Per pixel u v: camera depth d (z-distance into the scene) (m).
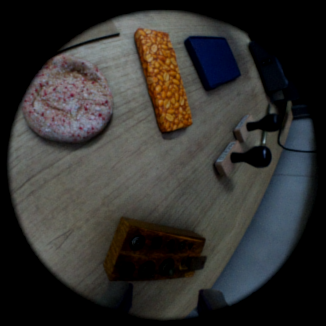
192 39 0.168
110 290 0.060
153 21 0.148
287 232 0.238
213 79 0.191
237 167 0.250
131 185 0.138
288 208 0.278
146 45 0.129
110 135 0.126
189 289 0.189
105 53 0.120
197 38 0.177
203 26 0.202
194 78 0.186
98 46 0.116
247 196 0.277
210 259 0.213
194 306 0.199
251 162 0.178
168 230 0.144
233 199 0.245
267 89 0.333
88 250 0.115
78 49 0.106
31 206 0.092
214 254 0.219
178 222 0.173
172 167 0.167
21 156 0.088
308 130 0.442
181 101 0.154
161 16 0.154
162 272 0.131
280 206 0.294
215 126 0.212
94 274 0.117
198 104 0.191
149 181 0.150
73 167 0.110
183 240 0.147
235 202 0.249
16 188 0.086
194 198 0.188
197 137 0.190
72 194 0.109
